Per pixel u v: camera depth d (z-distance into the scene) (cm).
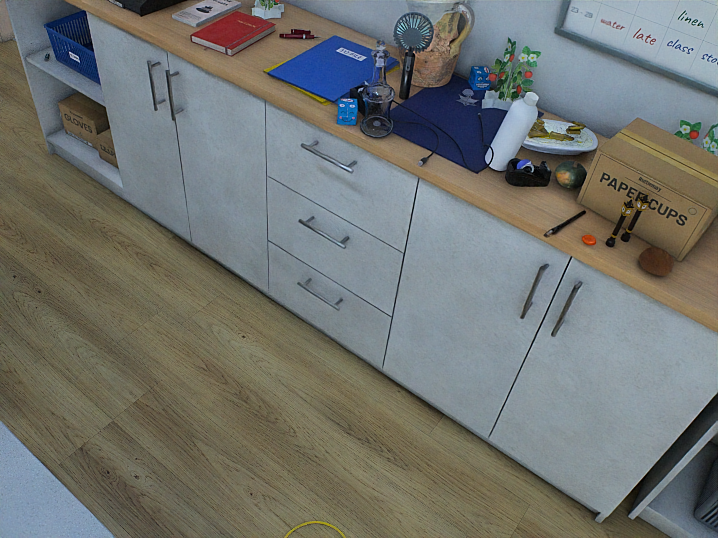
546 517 183.5
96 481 179.7
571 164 145.1
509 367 167.7
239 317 227.2
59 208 259.7
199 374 208.7
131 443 189.1
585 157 156.4
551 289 144.4
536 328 153.9
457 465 193.3
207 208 219.5
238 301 232.4
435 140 154.9
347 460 191.5
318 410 203.0
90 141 272.4
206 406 200.5
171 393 202.7
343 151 162.1
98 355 210.4
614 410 152.5
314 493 183.2
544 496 188.2
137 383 204.1
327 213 179.9
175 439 191.4
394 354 197.5
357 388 210.2
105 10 192.7
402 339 190.6
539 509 185.1
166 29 186.3
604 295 136.0
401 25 153.8
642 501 177.8
